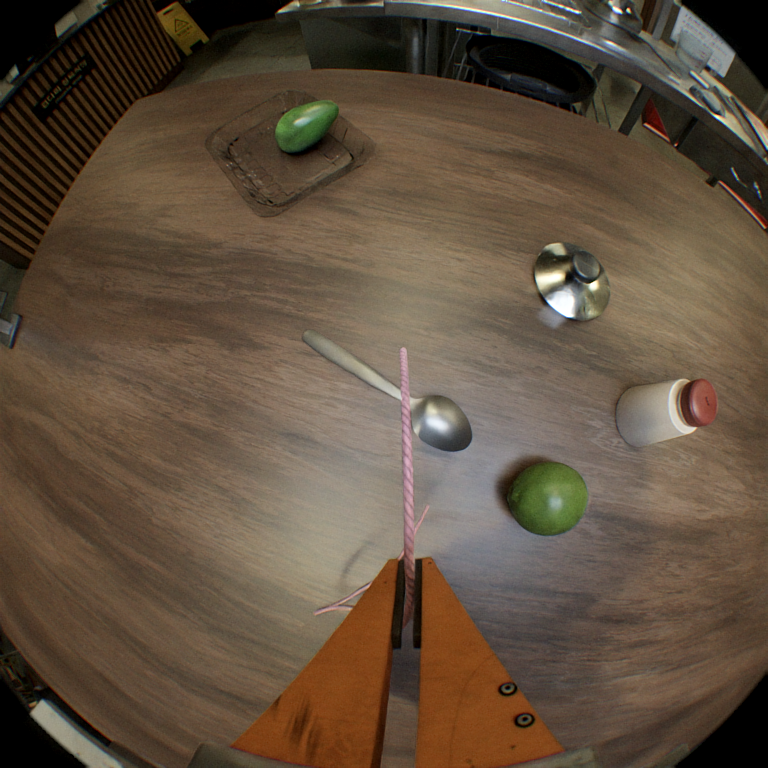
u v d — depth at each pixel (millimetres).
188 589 306
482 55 582
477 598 291
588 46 326
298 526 314
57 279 400
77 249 407
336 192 379
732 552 262
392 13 385
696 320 324
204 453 333
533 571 292
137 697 271
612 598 276
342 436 328
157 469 332
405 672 279
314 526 314
